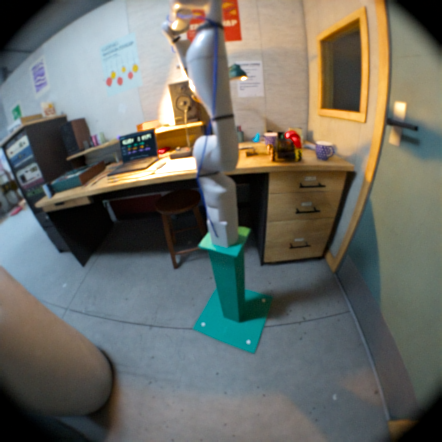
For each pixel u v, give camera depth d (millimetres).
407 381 293
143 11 688
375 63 405
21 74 728
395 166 495
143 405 525
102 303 1040
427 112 275
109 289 1148
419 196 394
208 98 306
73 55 804
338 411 412
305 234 1032
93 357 550
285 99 1158
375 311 618
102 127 1265
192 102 1014
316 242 1073
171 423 464
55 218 1073
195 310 997
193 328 886
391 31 240
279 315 910
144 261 1385
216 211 480
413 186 418
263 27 811
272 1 657
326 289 991
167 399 564
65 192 925
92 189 838
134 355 752
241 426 451
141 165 999
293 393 545
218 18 210
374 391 420
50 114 1033
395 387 336
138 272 1286
